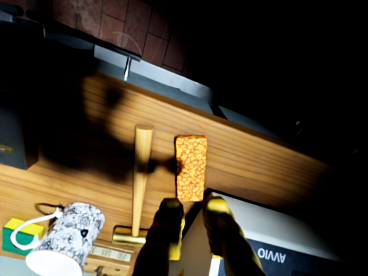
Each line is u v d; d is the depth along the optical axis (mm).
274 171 267
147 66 779
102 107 222
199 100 342
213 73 1009
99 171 272
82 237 265
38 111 226
